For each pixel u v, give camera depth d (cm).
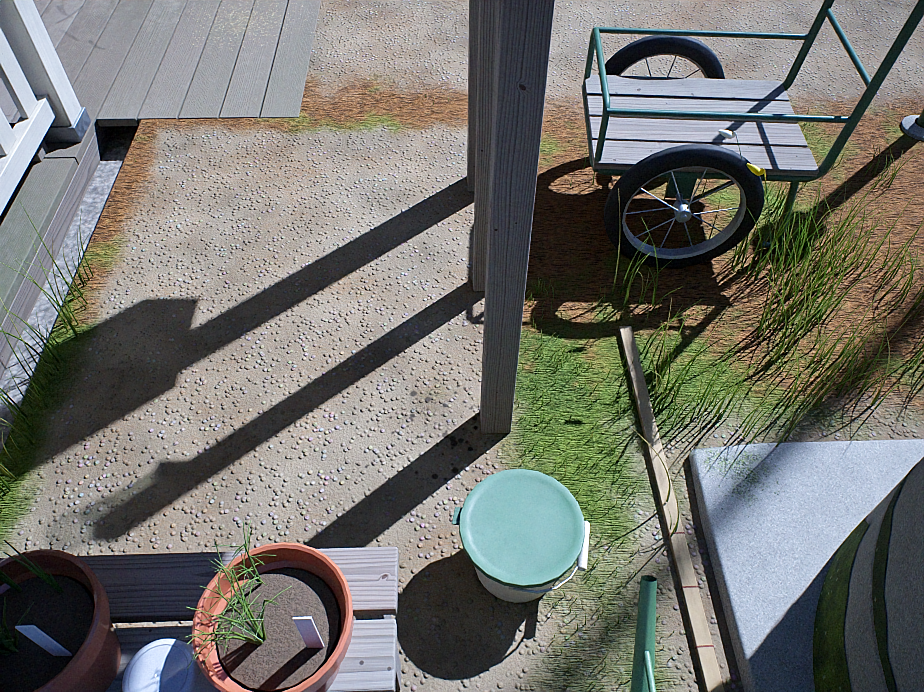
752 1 266.3
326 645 69.5
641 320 168.4
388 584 84.0
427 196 195.5
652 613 100.4
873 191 198.4
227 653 68.9
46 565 73.8
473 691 117.9
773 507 135.1
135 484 140.8
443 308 170.2
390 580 84.3
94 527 135.1
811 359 158.1
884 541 104.2
